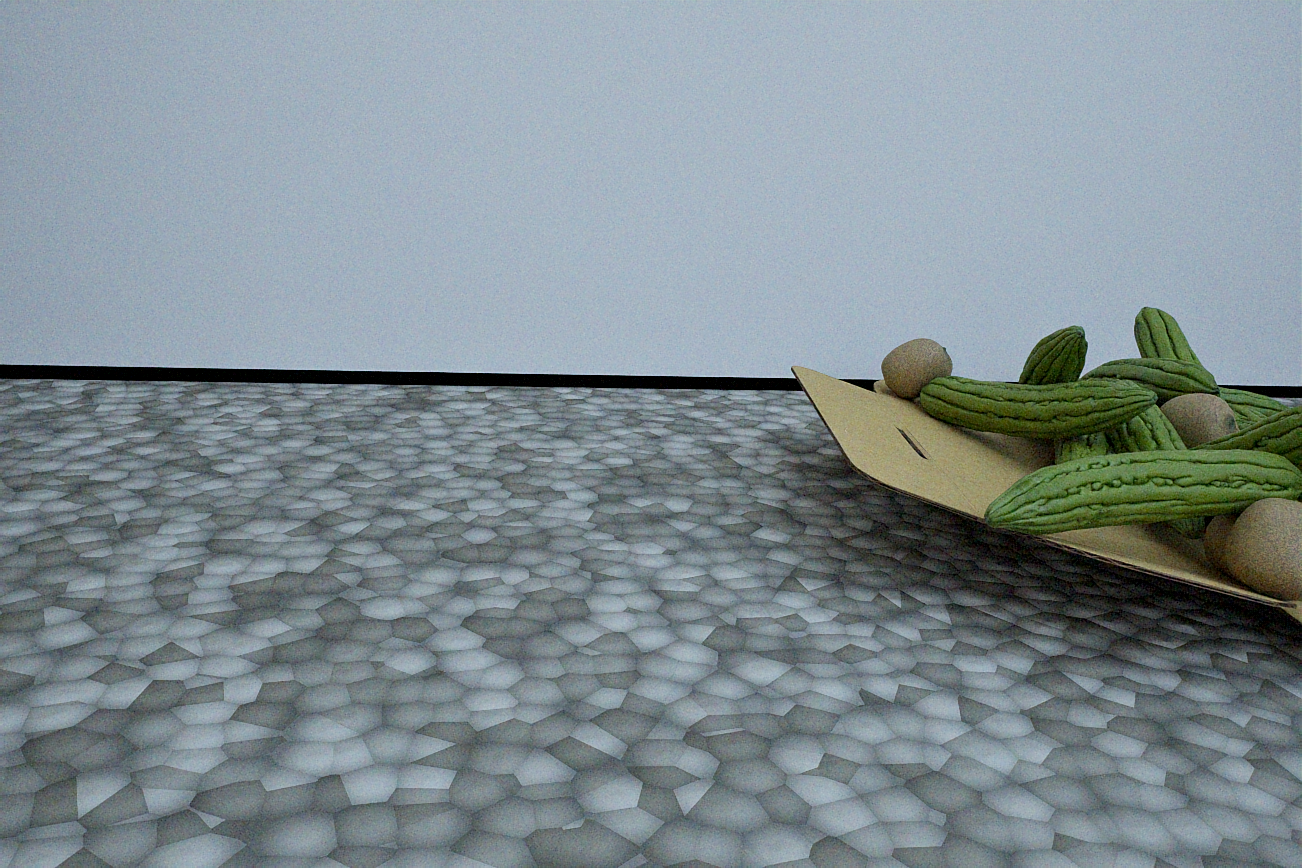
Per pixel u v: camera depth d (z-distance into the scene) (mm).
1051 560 648
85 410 830
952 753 441
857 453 597
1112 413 647
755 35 921
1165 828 402
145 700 446
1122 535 609
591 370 981
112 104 858
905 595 587
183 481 693
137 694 450
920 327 1021
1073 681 506
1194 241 1041
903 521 697
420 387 952
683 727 448
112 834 366
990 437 772
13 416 805
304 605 536
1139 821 405
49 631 497
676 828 385
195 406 857
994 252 1011
